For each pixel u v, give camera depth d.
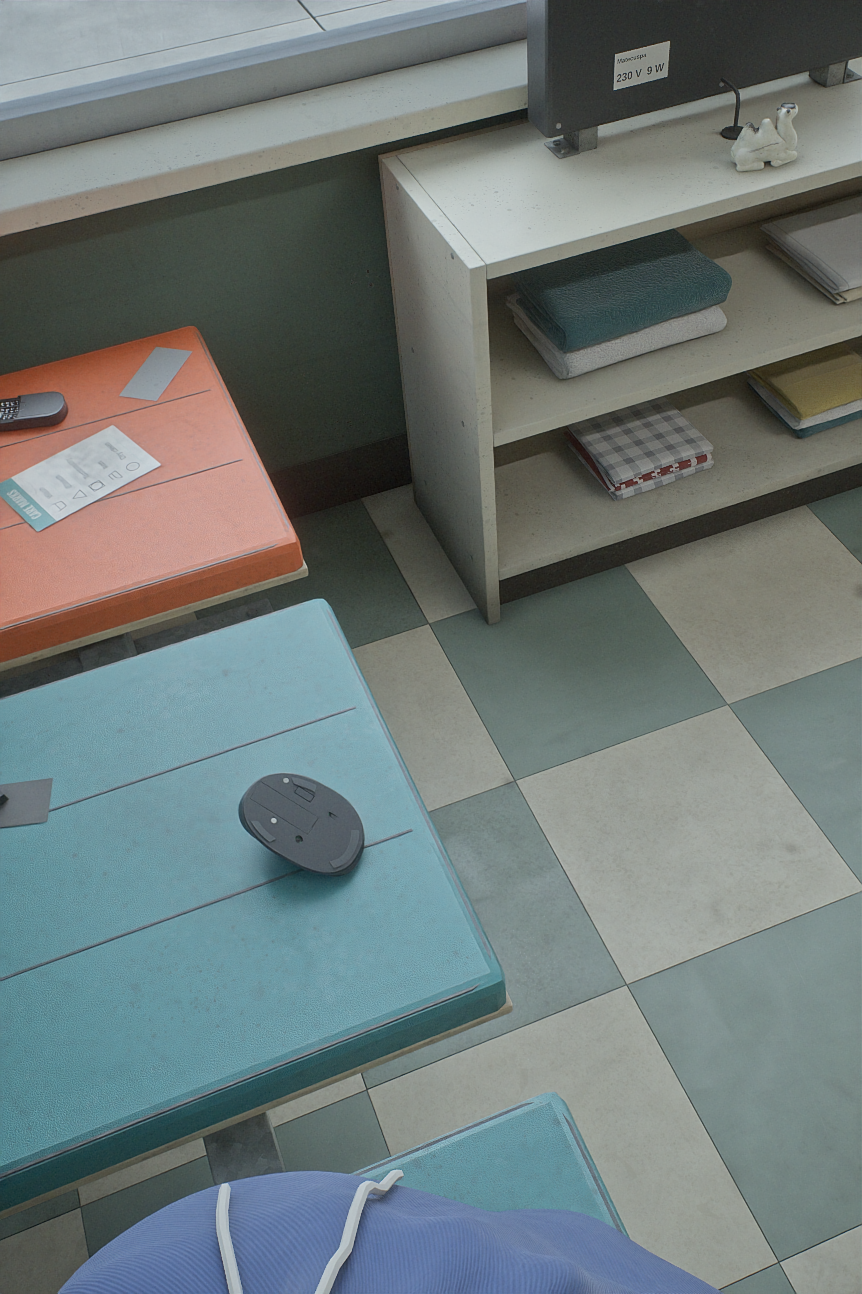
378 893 0.946
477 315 1.386
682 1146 1.245
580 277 1.573
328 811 0.967
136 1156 0.863
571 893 1.449
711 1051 1.308
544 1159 0.803
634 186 1.436
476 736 1.618
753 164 1.433
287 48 1.512
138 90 1.462
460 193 1.455
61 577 1.216
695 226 1.771
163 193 1.426
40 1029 0.891
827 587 1.755
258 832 0.939
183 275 1.600
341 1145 1.270
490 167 1.493
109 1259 0.547
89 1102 0.851
